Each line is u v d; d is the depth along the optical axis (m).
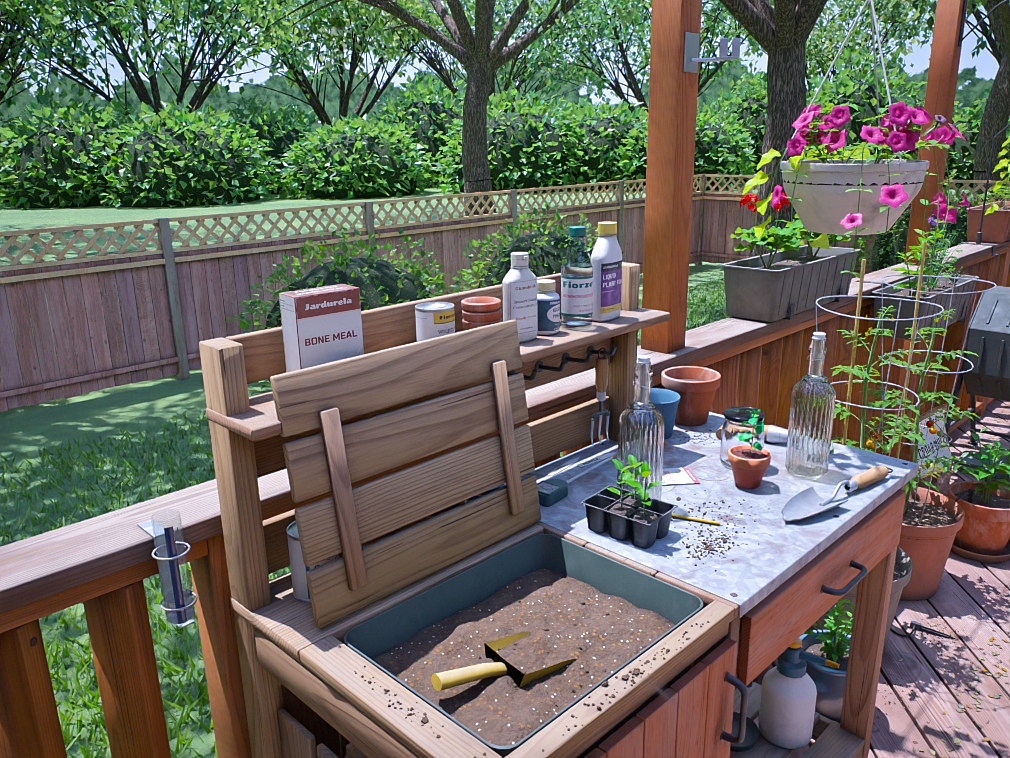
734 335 2.376
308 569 1.265
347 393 1.213
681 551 1.417
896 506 1.727
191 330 7.848
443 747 0.972
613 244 1.679
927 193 3.429
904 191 1.675
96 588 1.203
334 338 1.235
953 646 2.588
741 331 2.416
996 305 3.629
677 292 2.159
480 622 1.326
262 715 1.315
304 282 6.464
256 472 1.218
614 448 1.886
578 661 1.216
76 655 3.596
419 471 1.314
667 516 1.451
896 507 1.728
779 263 2.743
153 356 7.637
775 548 1.421
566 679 1.186
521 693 1.160
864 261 2.308
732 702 1.314
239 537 1.226
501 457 1.442
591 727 1.016
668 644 1.160
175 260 7.569
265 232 8.211
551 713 1.118
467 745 0.974
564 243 7.869
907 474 1.725
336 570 1.212
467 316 1.450
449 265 10.033
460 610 1.374
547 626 1.298
